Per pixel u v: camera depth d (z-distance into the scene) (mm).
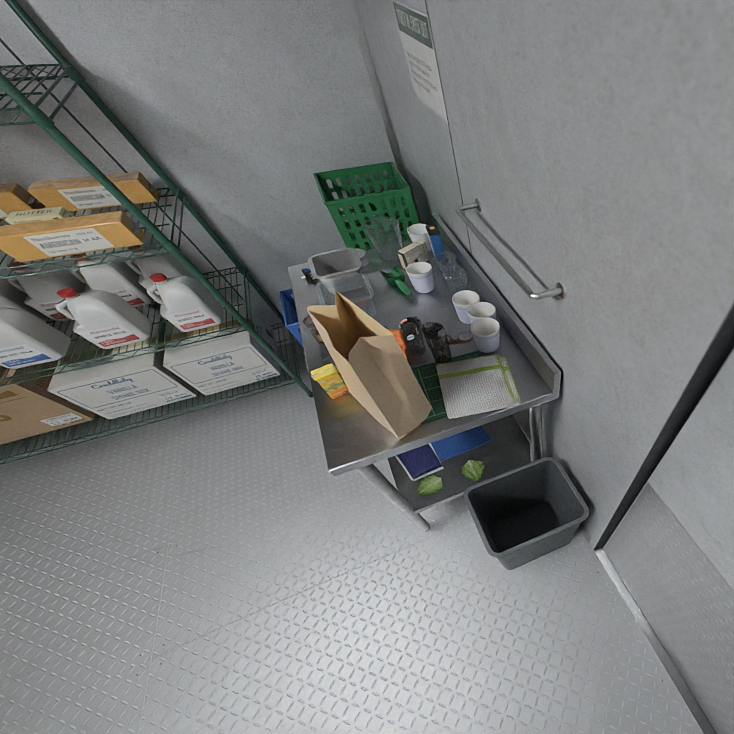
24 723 1314
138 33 1335
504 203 935
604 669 1344
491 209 1035
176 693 1340
